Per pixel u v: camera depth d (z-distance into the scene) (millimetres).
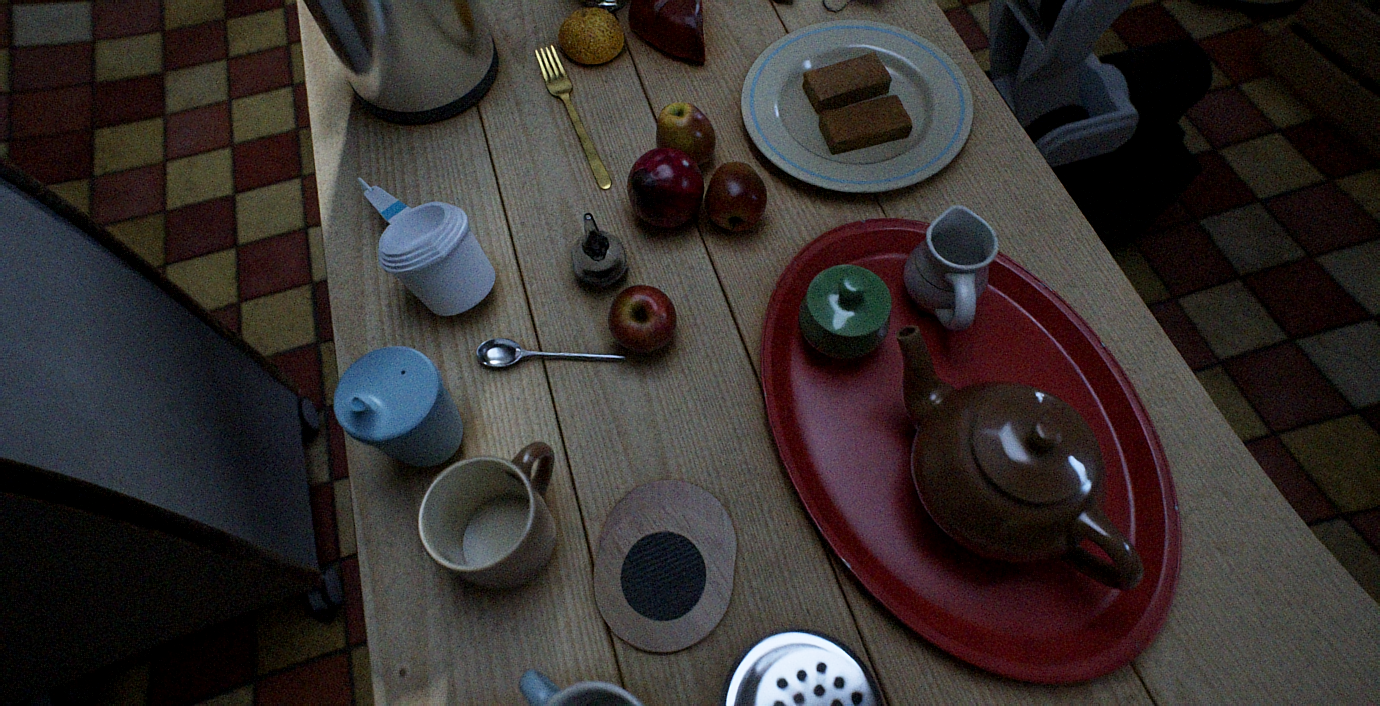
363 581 610
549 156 809
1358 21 1680
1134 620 564
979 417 540
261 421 1270
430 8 728
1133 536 605
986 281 663
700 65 864
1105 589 588
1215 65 1882
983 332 694
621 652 579
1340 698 557
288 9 2087
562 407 674
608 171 797
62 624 1050
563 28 859
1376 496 1391
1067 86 1329
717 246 749
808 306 642
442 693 570
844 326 629
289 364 1580
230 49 2020
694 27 833
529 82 859
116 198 1798
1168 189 1508
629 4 914
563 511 631
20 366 807
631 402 674
